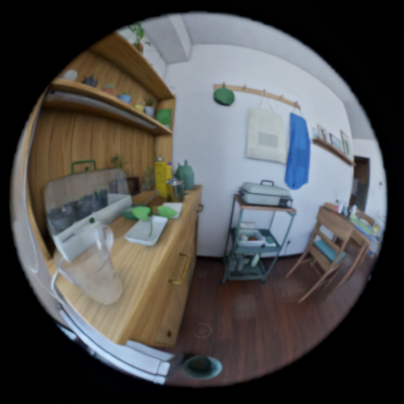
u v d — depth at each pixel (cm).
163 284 19.4
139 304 9.6
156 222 30.1
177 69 60.1
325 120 49.0
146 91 50.4
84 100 12.1
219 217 98.5
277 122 63.0
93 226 18.4
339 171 61.7
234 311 56.7
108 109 23.5
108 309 6.8
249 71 52.5
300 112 54.2
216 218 99.1
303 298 43.0
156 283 16.3
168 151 81.5
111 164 43.1
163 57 44.8
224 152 82.3
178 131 81.5
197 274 95.3
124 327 5.4
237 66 52.2
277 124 63.6
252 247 73.7
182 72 61.4
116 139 42.3
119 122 40.4
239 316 51.6
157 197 53.3
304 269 78.3
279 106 61.1
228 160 83.7
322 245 53.7
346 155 47.5
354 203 129.1
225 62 52.0
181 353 23.2
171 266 24.9
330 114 41.9
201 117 75.9
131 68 24.0
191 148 84.6
